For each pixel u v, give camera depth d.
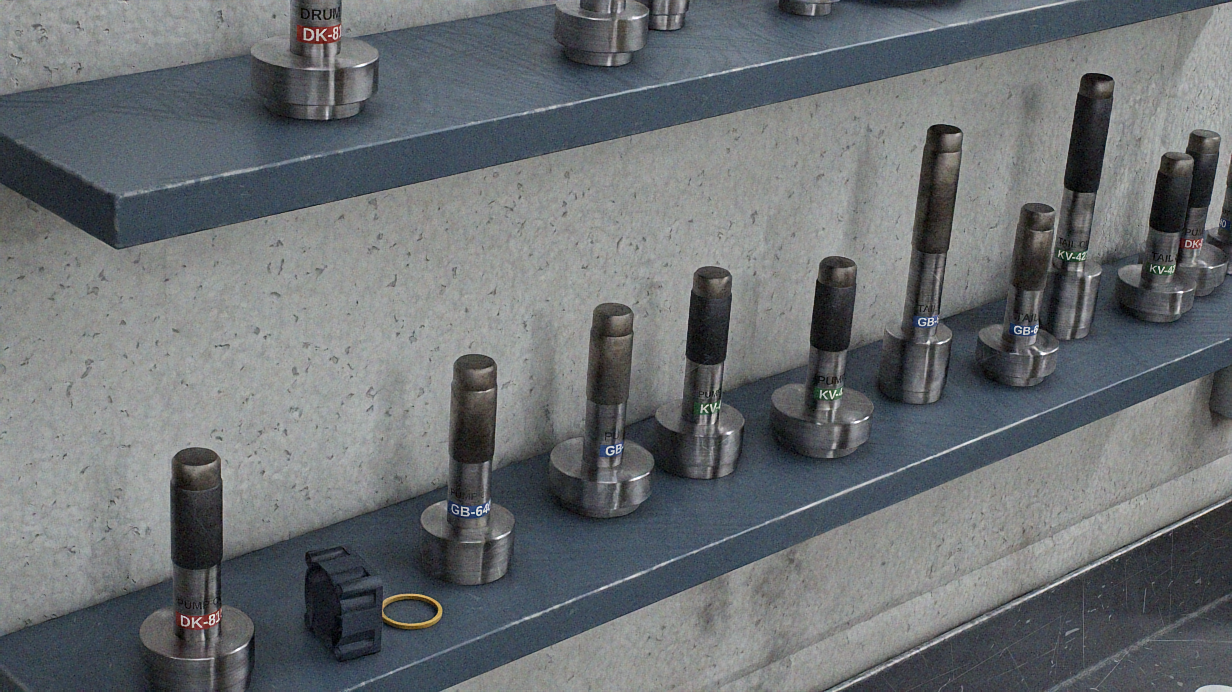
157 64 0.975
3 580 1.011
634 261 1.232
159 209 0.836
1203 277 1.502
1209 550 1.816
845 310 1.223
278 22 1.012
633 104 0.993
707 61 1.040
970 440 1.280
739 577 1.399
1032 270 1.333
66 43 0.940
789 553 1.427
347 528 1.131
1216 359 1.448
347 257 1.087
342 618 1.003
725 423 1.214
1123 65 1.503
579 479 1.148
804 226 1.325
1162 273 1.463
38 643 1.011
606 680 1.341
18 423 0.988
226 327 1.050
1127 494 1.709
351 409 1.123
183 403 1.048
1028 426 1.316
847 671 1.521
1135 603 1.758
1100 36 1.472
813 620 1.472
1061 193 1.504
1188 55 1.554
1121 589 1.734
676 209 1.241
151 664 0.968
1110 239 1.567
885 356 1.321
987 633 1.615
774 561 1.419
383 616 1.049
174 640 0.973
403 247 1.110
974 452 1.285
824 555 1.455
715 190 1.258
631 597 1.111
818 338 1.231
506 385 1.195
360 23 1.044
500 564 1.089
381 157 0.903
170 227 0.843
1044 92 1.449
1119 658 1.764
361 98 0.919
